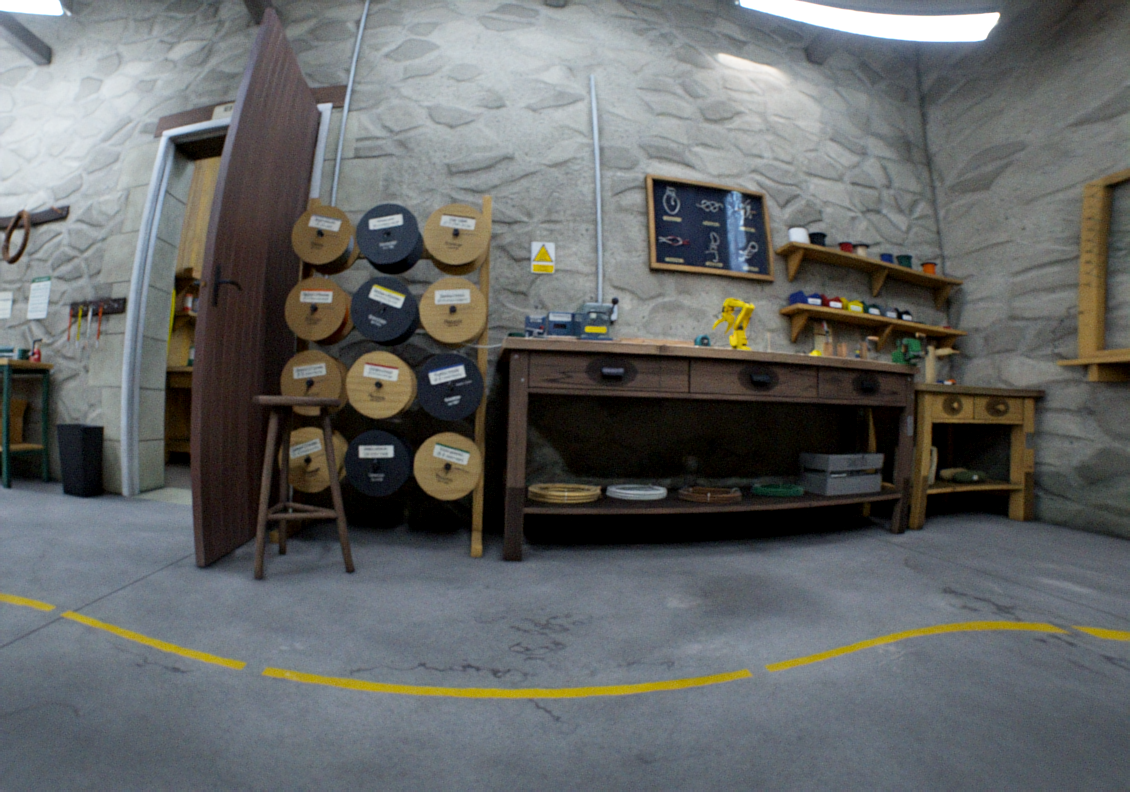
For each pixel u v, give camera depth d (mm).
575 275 2904
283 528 2060
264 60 1889
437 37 2937
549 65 2934
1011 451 2300
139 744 653
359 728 887
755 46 2949
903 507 2207
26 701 701
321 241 2374
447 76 2930
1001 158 2448
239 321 2096
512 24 2941
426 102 2925
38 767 577
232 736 766
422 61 2932
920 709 760
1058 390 2176
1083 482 2084
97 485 2713
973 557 1647
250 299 2201
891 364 2193
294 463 2353
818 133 2935
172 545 1989
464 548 2400
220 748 715
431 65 2932
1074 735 725
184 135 2940
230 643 1184
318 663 1158
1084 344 2064
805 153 2929
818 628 1262
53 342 2889
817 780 617
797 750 705
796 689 938
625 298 2902
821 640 1174
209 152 3325
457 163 2916
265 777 663
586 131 2923
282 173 2425
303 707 937
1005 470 2413
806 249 2729
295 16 2943
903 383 2225
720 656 1198
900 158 2937
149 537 2043
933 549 1827
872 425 2807
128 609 1231
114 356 2885
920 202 2929
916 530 2225
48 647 882
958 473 2375
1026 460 2234
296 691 1001
